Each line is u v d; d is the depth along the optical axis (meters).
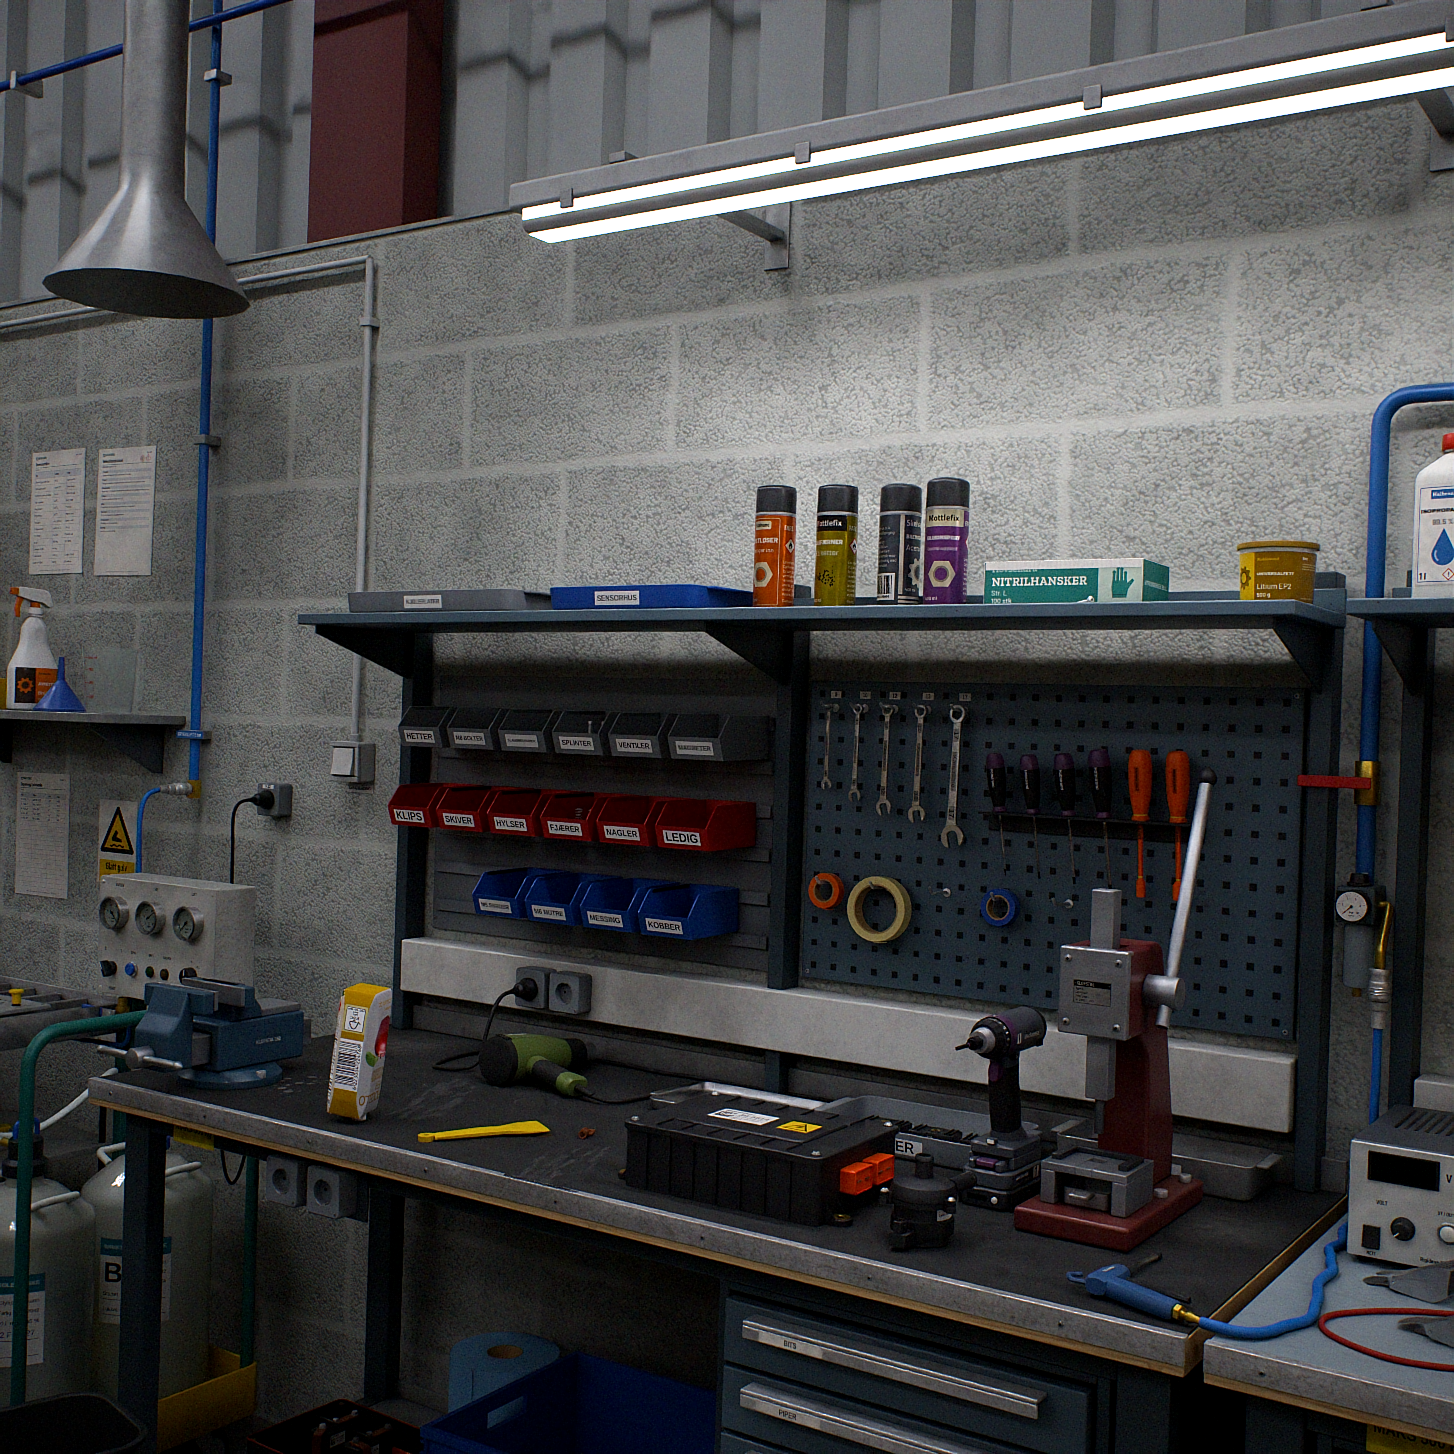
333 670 3.472
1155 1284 1.892
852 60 2.972
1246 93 1.968
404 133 3.384
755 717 2.809
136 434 3.847
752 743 2.804
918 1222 1.993
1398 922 2.235
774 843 2.789
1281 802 2.359
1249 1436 1.736
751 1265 2.024
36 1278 2.939
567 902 3.045
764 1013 2.778
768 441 2.877
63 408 4.004
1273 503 2.394
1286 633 2.138
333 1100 2.502
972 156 2.187
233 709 3.646
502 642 3.212
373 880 3.399
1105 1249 2.015
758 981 2.874
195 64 3.937
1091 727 2.518
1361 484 2.326
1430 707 2.249
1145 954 2.104
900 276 2.737
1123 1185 2.042
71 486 3.979
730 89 3.116
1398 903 2.235
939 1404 1.930
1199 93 1.997
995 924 2.559
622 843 2.844
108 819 3.883
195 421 3.730
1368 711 2.272
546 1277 3.130
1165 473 2.484
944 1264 1.938
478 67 3.421
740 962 2.884
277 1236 3.545
